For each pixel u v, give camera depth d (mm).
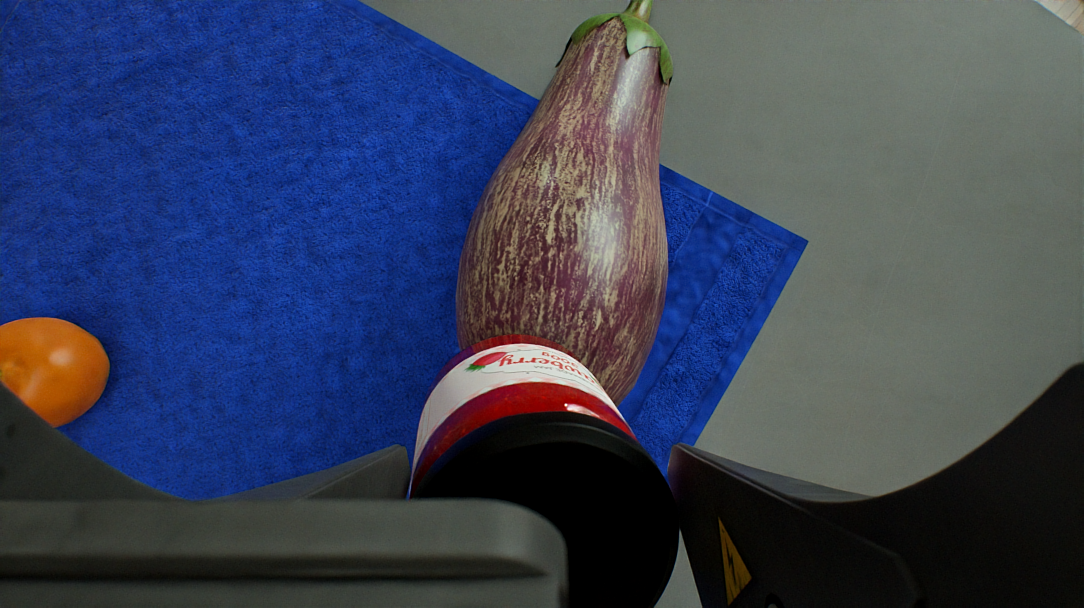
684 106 343
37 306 353
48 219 358
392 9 360
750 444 325
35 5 371
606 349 220
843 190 333
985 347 321
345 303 342
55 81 365
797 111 339
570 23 352
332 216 346
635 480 130
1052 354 319
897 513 60
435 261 340
